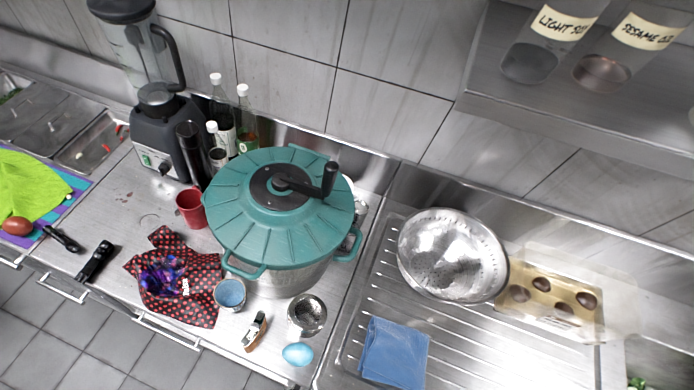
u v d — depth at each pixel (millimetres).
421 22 577
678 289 802
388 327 739
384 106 743
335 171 482
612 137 370
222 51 800
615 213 727
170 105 797
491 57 428
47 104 1107
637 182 652
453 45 586
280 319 771
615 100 392
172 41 644
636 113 382
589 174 678
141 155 908
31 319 1620
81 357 1542
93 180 954
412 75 660
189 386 1498
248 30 726
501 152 718
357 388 703
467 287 793
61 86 1156
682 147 355
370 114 775
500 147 710
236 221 577
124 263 826
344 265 848
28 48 1080
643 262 779
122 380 1500
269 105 881
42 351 1548
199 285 795
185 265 821
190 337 1309
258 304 787
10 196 882
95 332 1601
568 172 693
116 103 1123
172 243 838
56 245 844
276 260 553
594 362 756
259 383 1516
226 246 565
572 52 441
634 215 712
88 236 861
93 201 917
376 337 716
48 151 1003
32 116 1075
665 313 817
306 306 781
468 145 737
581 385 728
